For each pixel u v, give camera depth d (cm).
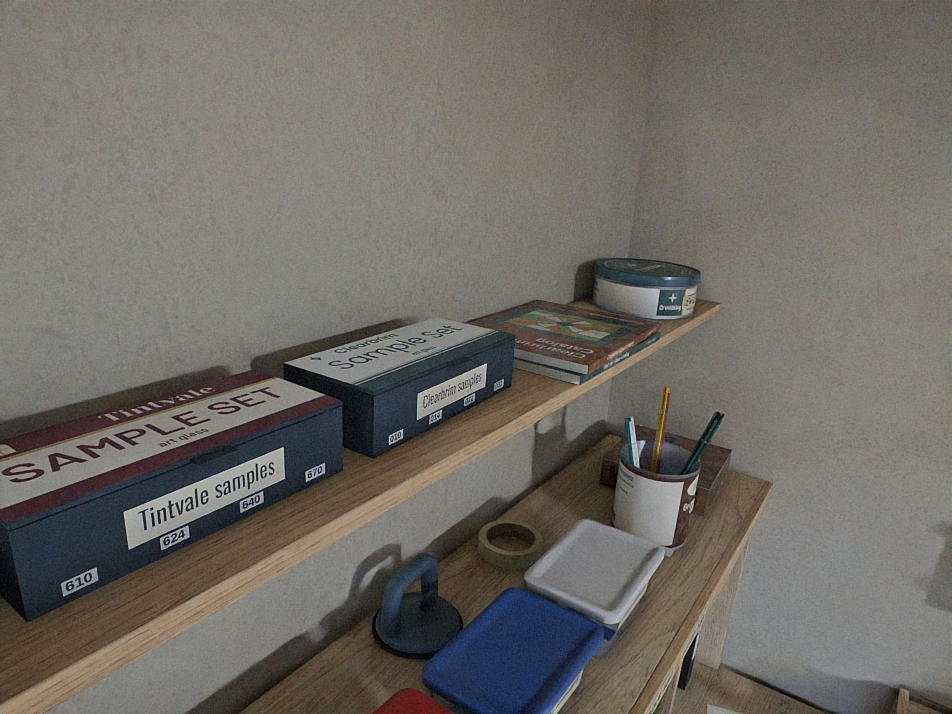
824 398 123.0
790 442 128.5
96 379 51.5
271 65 57.9
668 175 130.2
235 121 56.3
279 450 47.3
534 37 91.1
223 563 41.0
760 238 123.1
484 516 112.2
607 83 112.8
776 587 136.9
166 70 50.3
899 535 120.8
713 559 103.8
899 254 110.7
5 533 33.2
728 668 147.7
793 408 126.7
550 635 74.4
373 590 89.9
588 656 71.5
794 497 130.5
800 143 115.5
